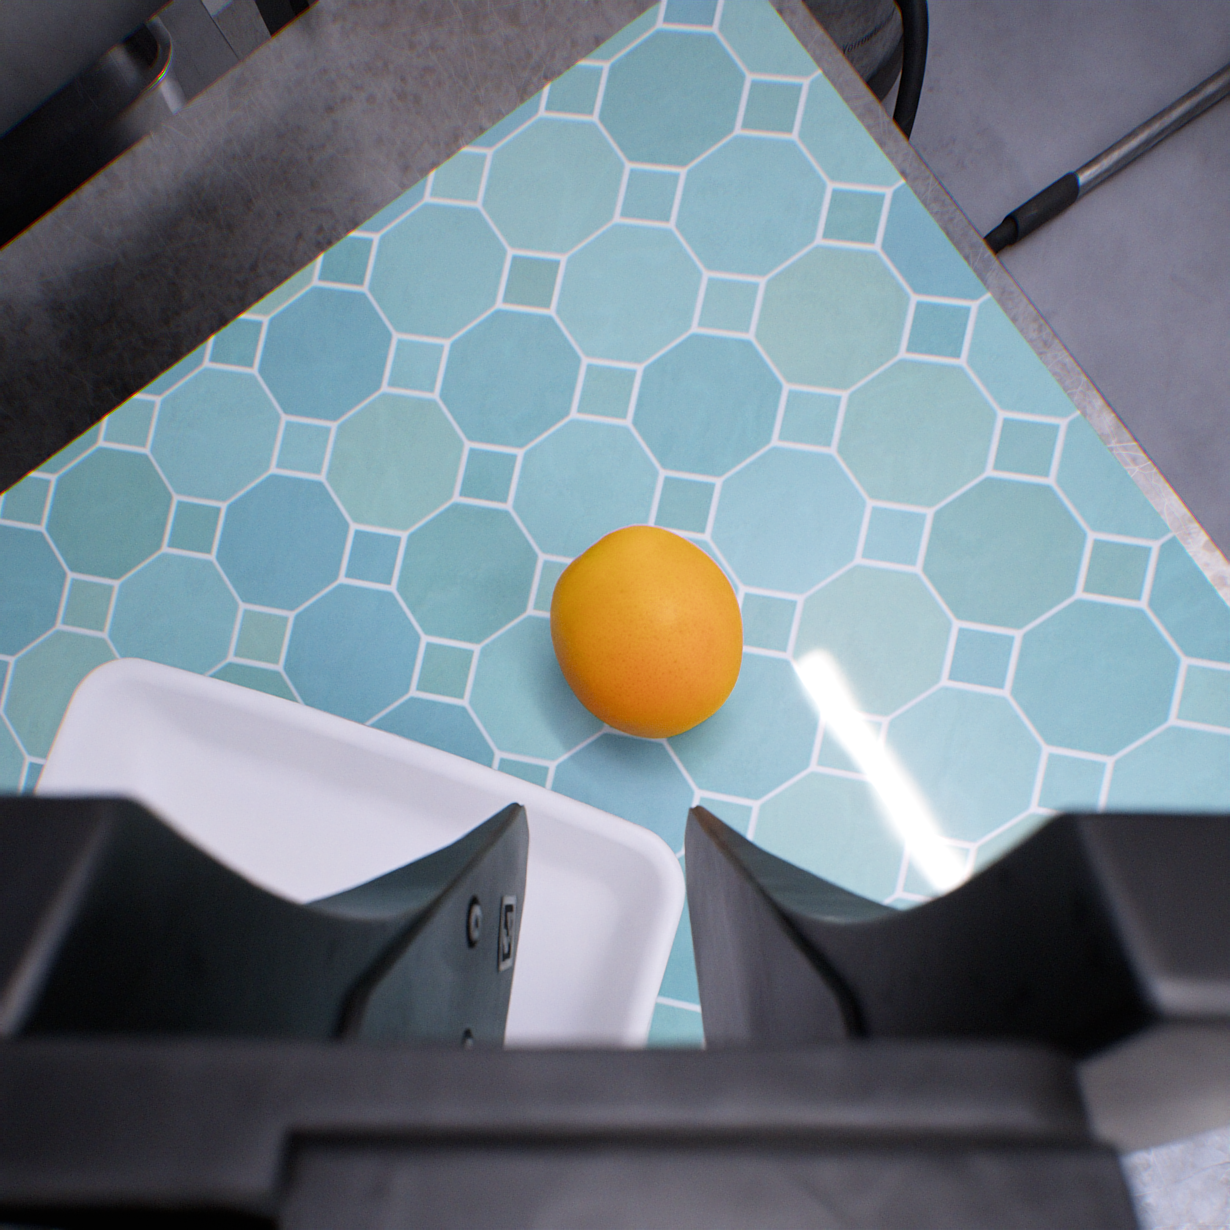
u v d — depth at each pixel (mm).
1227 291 1118
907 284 273
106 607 303
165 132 309
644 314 283
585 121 288
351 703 290
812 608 272
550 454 285
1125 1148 52
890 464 271
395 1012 66
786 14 282
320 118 302
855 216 276
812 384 275
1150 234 1133
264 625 296
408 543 290
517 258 290
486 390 289
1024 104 1160
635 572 212
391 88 299
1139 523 261
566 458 284
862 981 56
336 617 292
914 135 1177
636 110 286
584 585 217
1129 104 1143
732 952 102
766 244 279
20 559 308
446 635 287
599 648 219
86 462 307
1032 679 263
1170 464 1118
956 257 271
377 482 292
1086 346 1137
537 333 288
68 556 306
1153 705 258
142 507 303
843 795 269
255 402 299
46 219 314
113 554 304
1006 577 265
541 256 288
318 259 299
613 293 285
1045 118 1156
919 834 265
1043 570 264
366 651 290
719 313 280
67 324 311
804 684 272
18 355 313
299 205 302
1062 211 1148
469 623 286
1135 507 261
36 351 312
